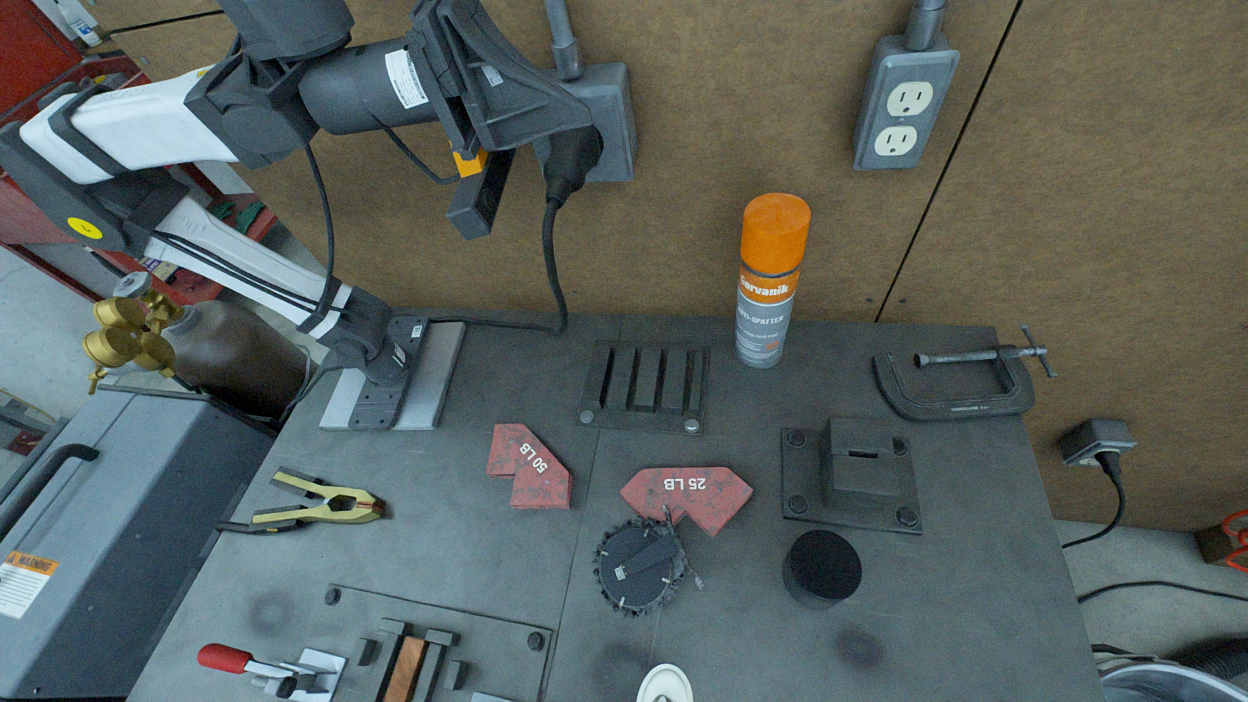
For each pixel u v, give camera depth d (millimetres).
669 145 529
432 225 705
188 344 851
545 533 568
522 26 452
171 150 394
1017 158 471
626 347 665
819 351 641
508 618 522
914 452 546
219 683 534
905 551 492
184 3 487
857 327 652
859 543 504
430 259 773
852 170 515
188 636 571
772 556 512
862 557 496
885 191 529
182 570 763
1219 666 958
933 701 422
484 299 840
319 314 563
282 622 561
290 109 352
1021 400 542
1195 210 480
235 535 637
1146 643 1042
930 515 507
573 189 448
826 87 449
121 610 684
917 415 554
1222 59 373
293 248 2472
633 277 723
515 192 625
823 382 615
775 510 538
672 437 609
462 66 321
